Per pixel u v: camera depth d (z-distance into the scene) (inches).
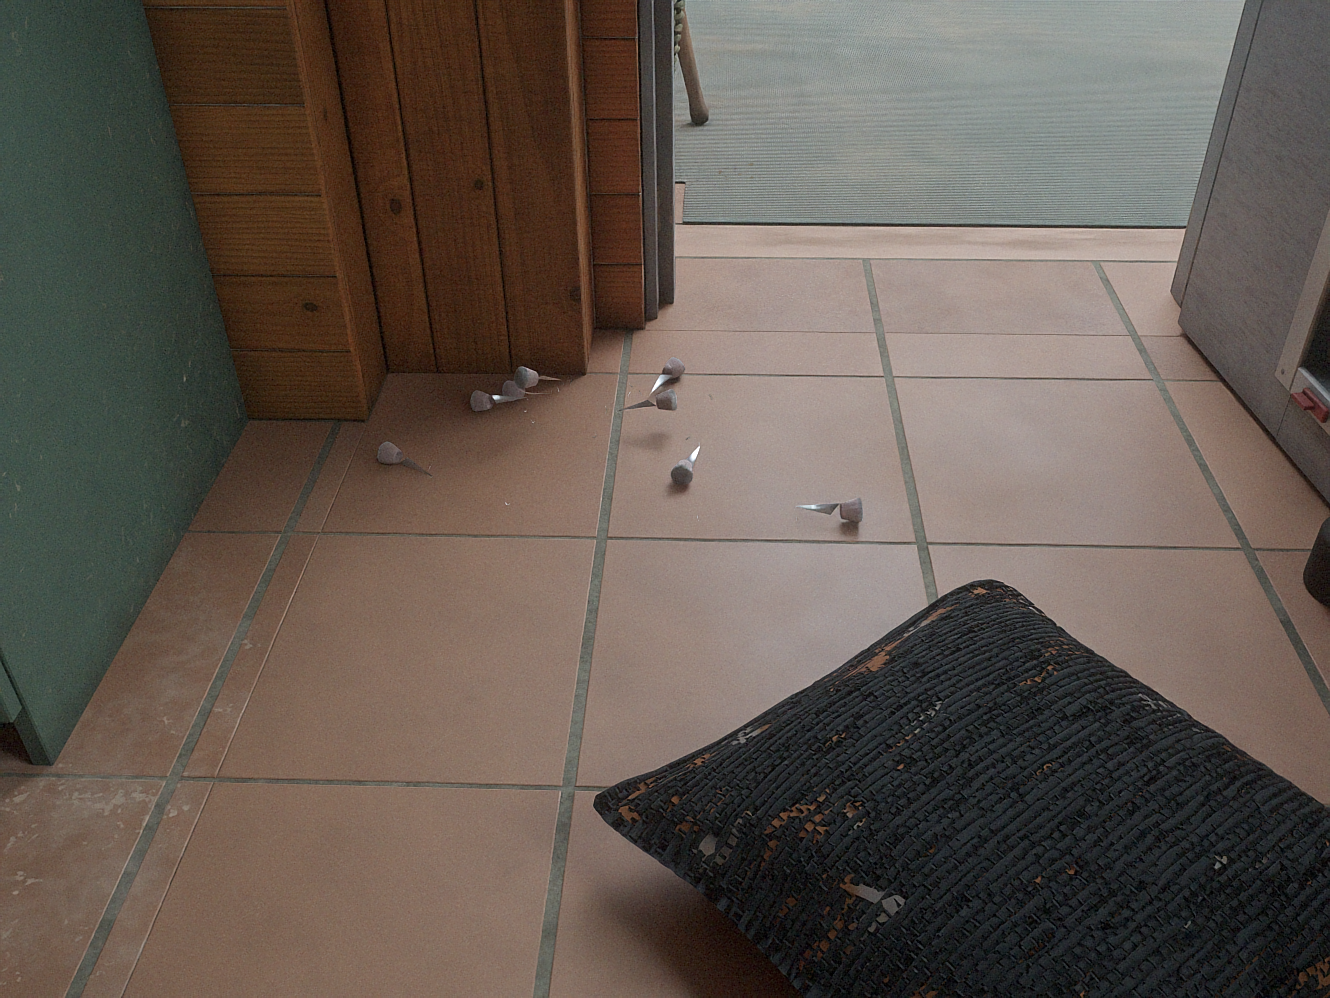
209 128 49.39
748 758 35.71
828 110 90.02
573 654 45.03
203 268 52.20
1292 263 53.10
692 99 86.71
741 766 35.58
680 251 71.82
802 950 31.71
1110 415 57.47
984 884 30.60
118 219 44.75
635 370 61.10
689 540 50.35
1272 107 53.96
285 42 47.24
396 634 45.95
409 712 42.79
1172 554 49.33
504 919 36.15
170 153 48.89
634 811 36.00
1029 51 100.72
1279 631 45.71
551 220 55.84
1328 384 51.67
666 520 51.37
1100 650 44.97
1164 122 87.51
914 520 51.30
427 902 36.64
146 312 47.06
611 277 62.63
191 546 50.24
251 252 52.57
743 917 32.91
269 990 34.40
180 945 35.55
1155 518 51.20
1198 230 63.34
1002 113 89.23
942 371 60.78
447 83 52.29
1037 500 52.25
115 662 44.89
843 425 56.98
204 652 45.26
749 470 54.18
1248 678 43.78
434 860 37.84
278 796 39.88
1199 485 53.02
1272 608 46.72
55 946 35.56
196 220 51.42
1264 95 54.53
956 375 60.46
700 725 42.19
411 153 54.19
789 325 64.63
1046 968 29.08
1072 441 55.78
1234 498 52.26
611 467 54.52
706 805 34.92
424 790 40.03
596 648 45.27
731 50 101.57
